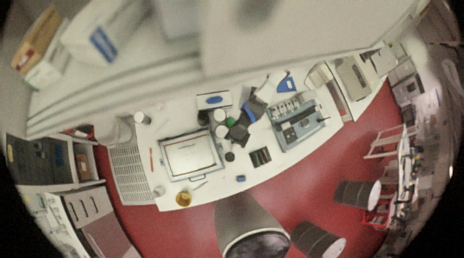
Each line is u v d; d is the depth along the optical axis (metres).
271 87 0.514
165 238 0.821
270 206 1.234
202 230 0.988
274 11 0.085
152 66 0.148
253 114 0.483
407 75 2.070
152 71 0.145
